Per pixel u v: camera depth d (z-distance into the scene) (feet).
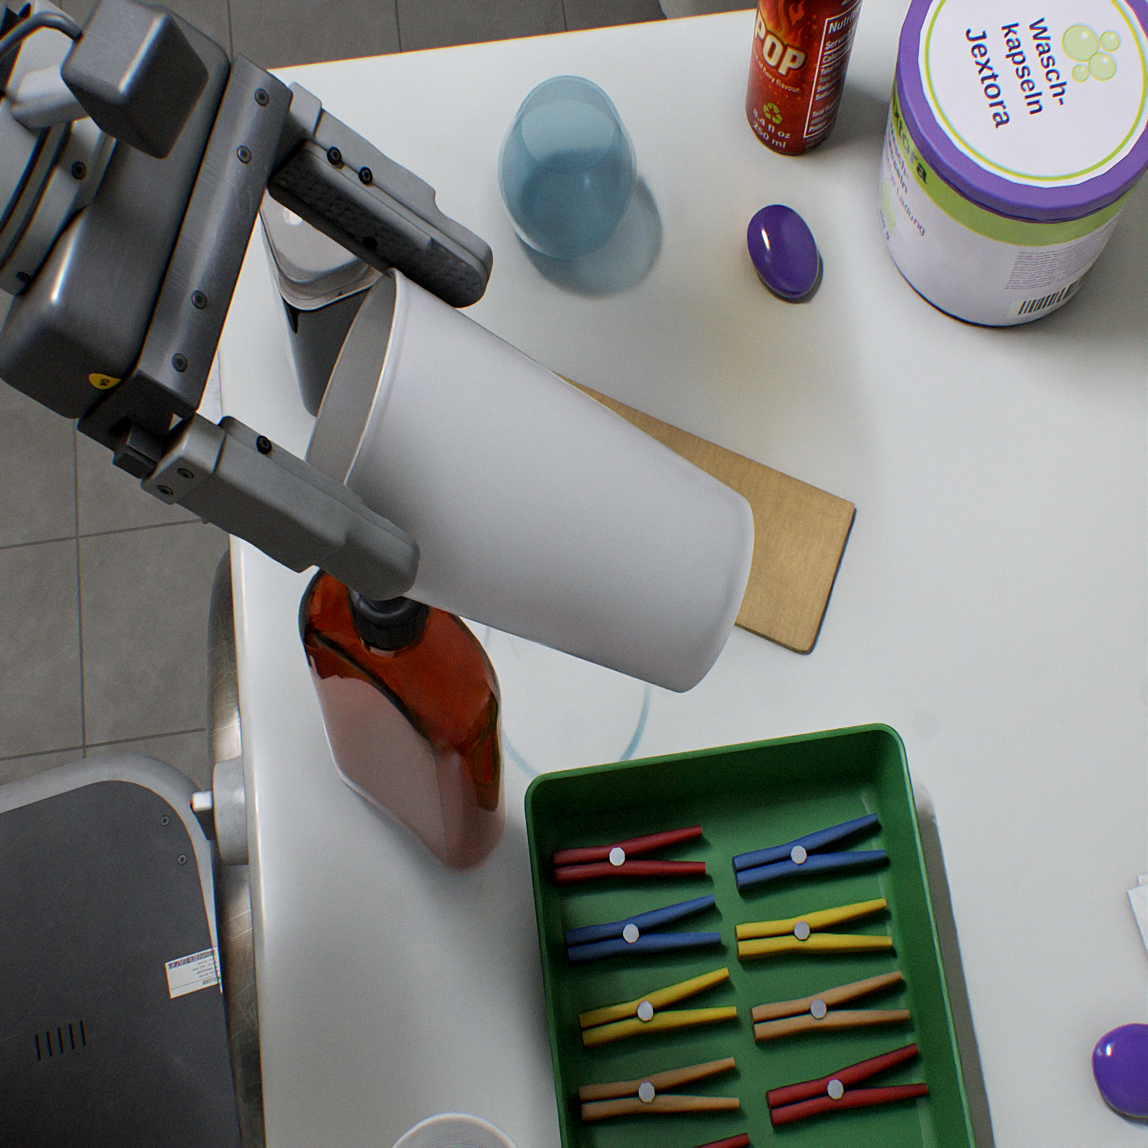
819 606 3.159
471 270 2.035
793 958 2.968
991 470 3.262
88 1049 5.364
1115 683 3.138
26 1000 5.406
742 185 3.440
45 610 6.673
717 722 3.103
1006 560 3.207
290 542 1.884
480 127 3.471
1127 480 3.261
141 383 1.758
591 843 3.022
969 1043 2.939
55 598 6.689
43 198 1.725
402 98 3.488
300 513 1.848
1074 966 2.982
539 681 3.121
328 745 3.078
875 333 3.345
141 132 1.552
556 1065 2.753
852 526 3.223
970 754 3.093
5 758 6.493
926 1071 2.898
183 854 5.554
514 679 3.121
